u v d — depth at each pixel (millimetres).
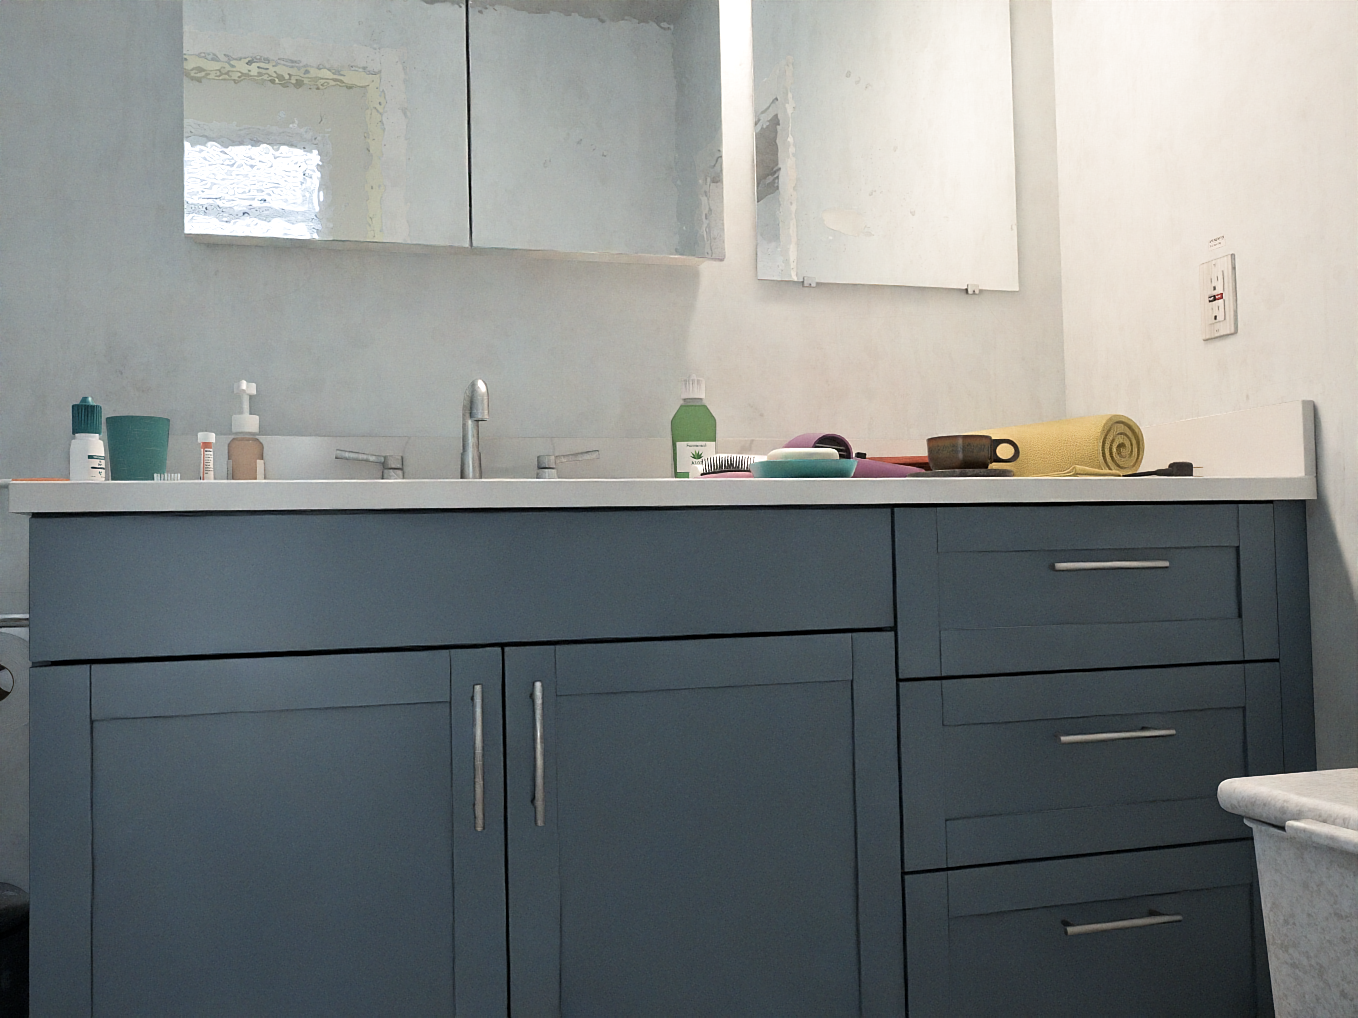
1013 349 2106
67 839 1185
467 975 1282
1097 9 2030
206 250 1754
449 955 1284
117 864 1201
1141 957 1511
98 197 1718
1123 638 1517
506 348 1866
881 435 2031
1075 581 1509
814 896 1398
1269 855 966
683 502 1349
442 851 1287
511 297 1872
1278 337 1650
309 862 1250
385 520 1280
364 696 1266
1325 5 1566
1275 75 1650
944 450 1575
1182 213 1833
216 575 1232
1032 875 1469
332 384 1794
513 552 1315
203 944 1219
